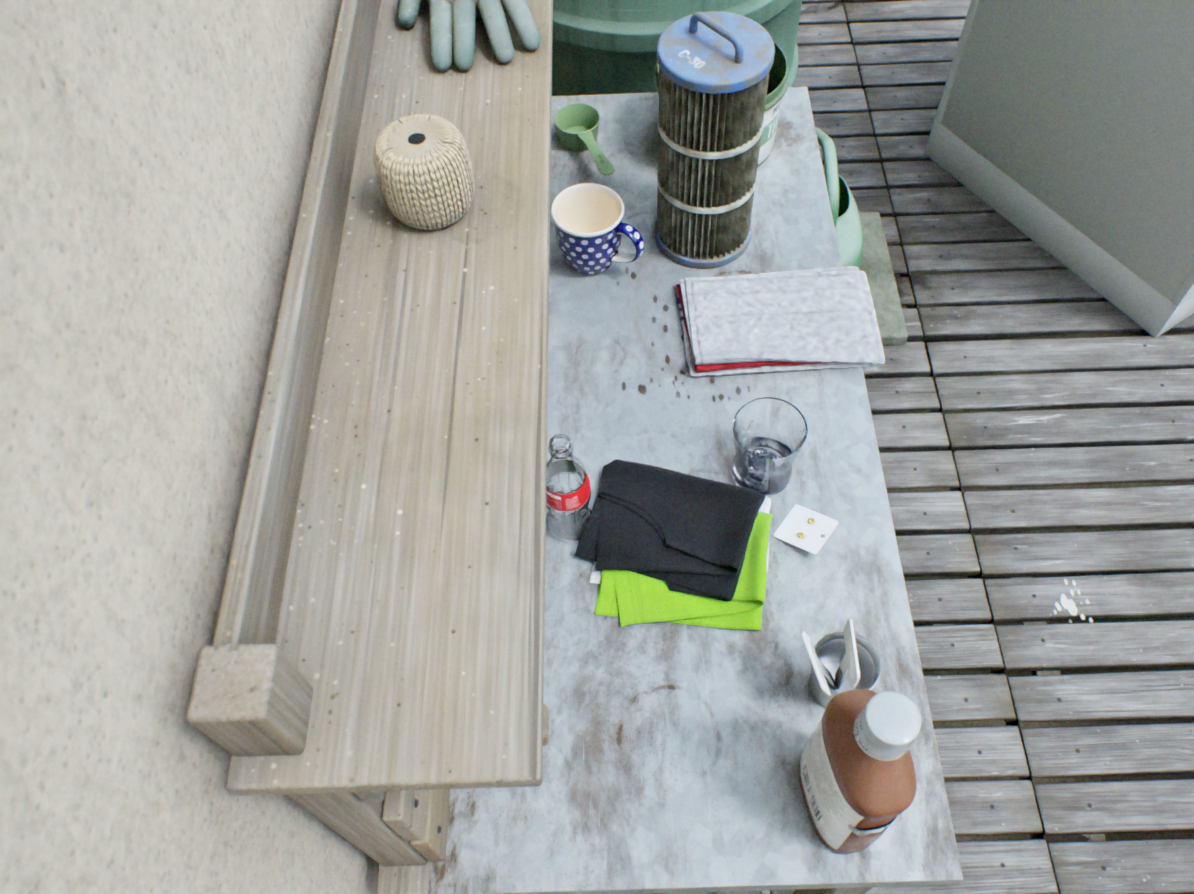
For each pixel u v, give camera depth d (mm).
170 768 575
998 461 2147
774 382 1230
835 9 3009
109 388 522
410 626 644
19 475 442
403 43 968
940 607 1972
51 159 476
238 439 694
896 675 1026
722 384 1229
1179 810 1757
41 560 456
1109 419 2197
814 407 1208
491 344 766
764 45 1110
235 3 718
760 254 1343
